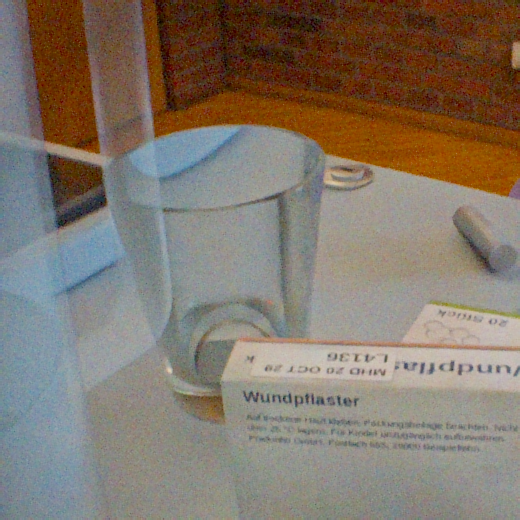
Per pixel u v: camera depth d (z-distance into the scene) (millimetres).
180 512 349
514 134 3062
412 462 295
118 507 351
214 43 3497
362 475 299
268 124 3297
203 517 347
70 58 3055
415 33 3087
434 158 3014
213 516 347
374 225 534
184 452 377
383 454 294
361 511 307
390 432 290
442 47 3058
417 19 3058
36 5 2878
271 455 299
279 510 310
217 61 3536
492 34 2942
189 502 353
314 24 3278
